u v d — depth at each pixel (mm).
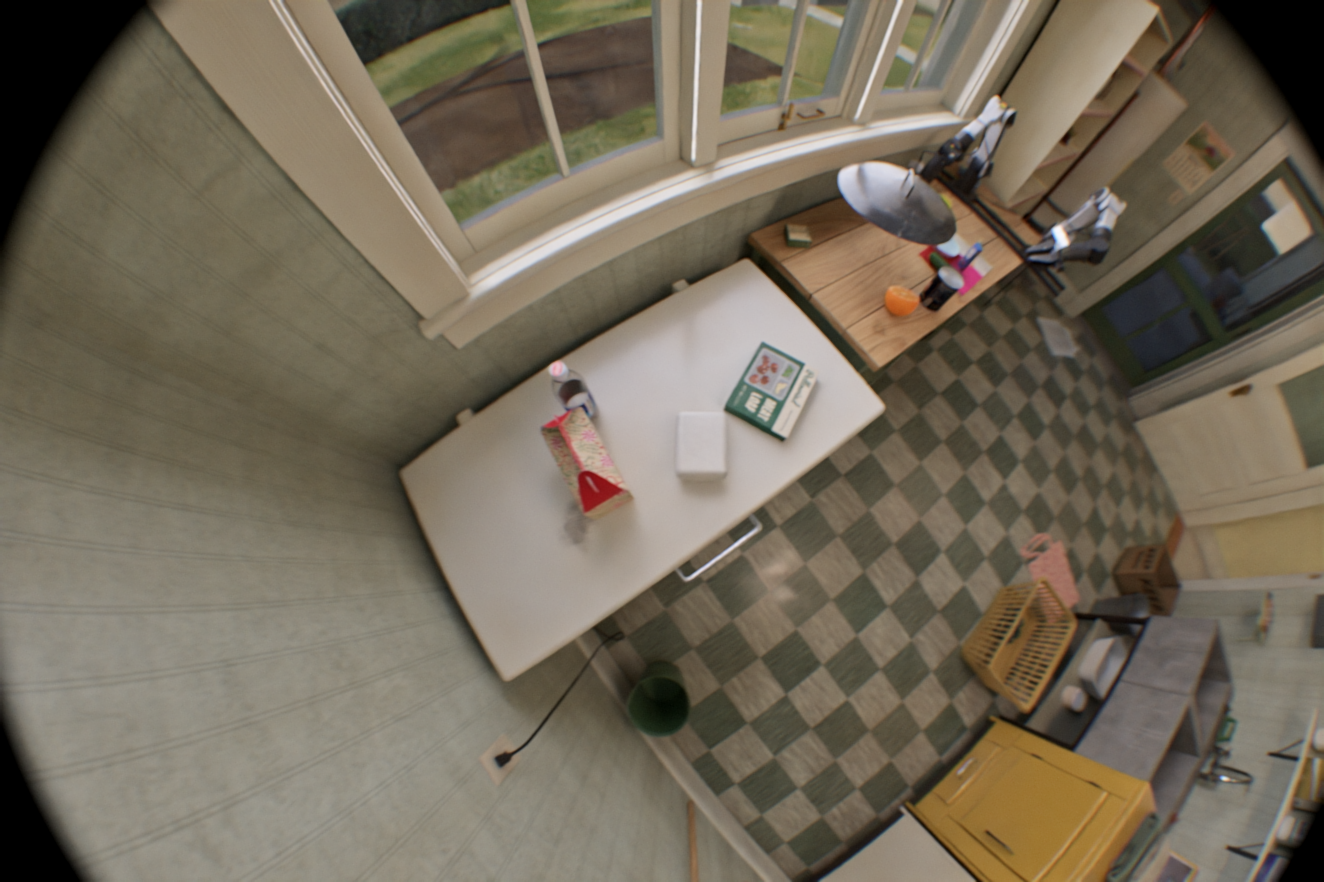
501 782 545
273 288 359
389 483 820
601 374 853
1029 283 2109
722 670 1503
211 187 197
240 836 149
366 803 306
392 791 352
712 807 1257
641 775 1026
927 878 883
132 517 195
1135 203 1166
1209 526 1510
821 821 1329
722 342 879
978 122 729
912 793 1349
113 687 110
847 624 1553
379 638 520
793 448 818
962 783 1174
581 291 836
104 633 121
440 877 309
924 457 1746
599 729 1022
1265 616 601
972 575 1605
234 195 228
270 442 484
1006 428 1802
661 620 1551
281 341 429
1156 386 1645
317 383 543
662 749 1289
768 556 1622
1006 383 1876
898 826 1202
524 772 617
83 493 135
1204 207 764
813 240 976
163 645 183
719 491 792
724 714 1458
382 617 556
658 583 1588
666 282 1004
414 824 342
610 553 757
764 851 1294
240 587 318
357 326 522
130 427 215
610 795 805
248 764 207
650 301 1041
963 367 1888
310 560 465
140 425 231
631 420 827
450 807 414
